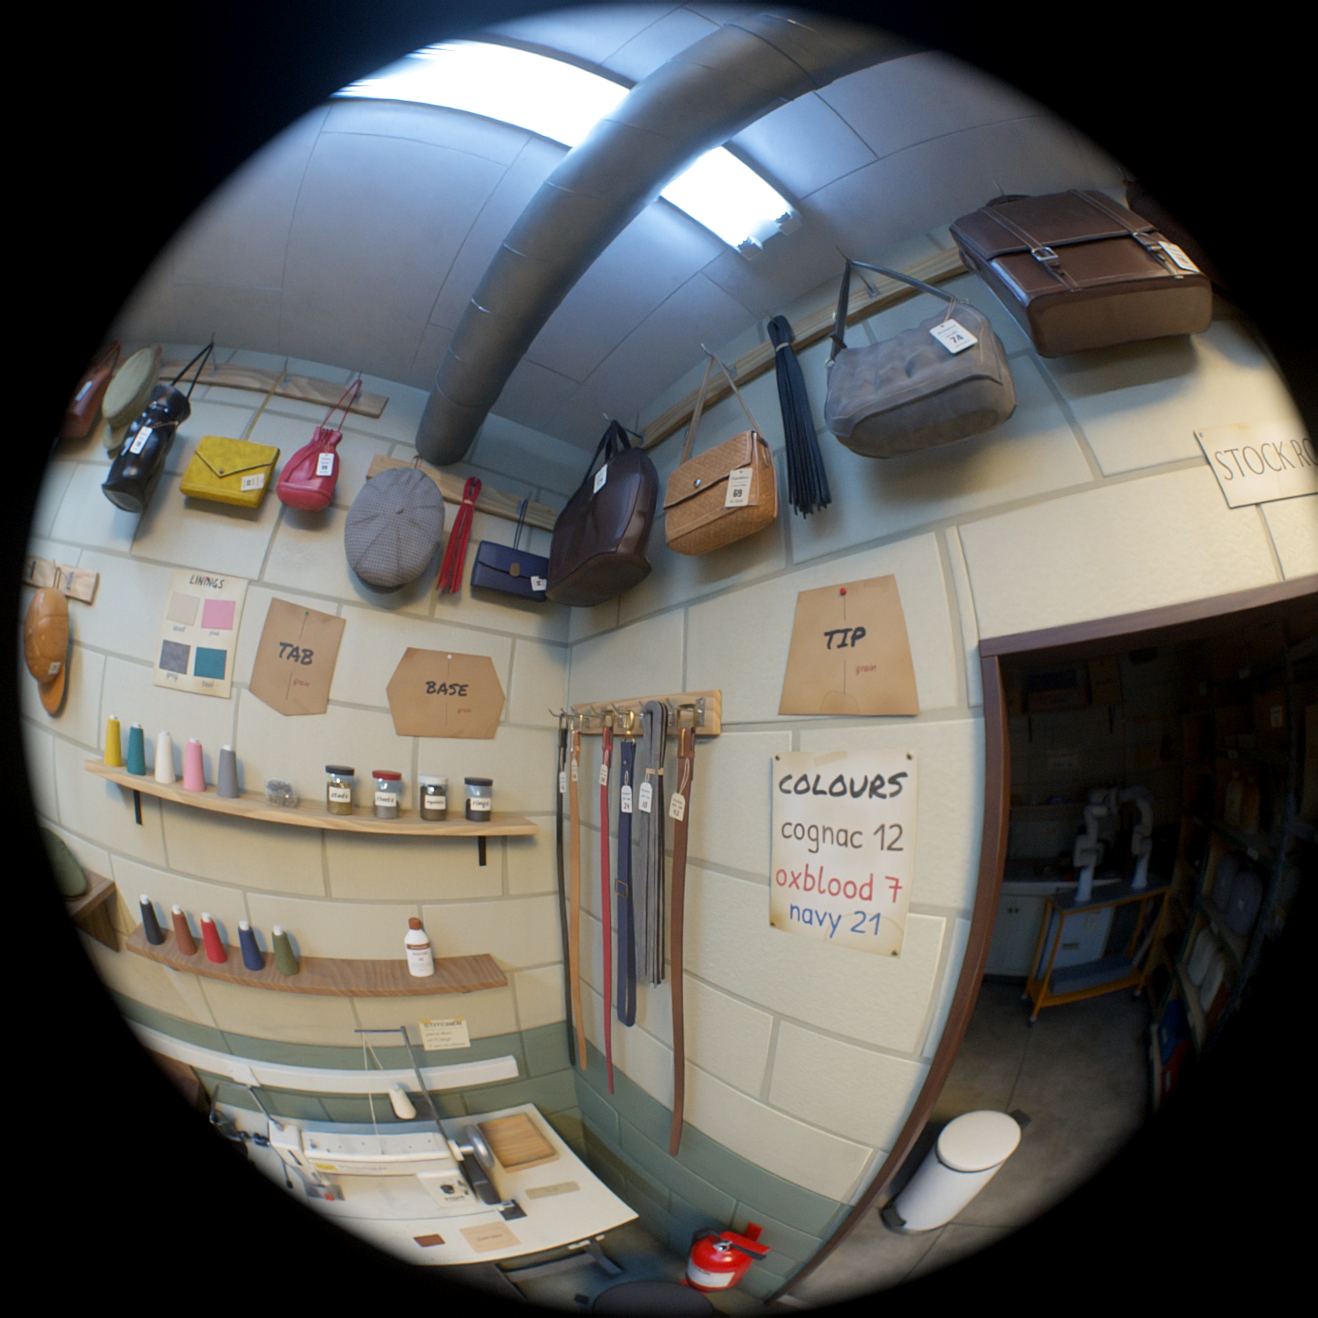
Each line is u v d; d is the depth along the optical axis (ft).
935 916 1.127
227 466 1.421
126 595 0.910
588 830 2.912
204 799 1.166
